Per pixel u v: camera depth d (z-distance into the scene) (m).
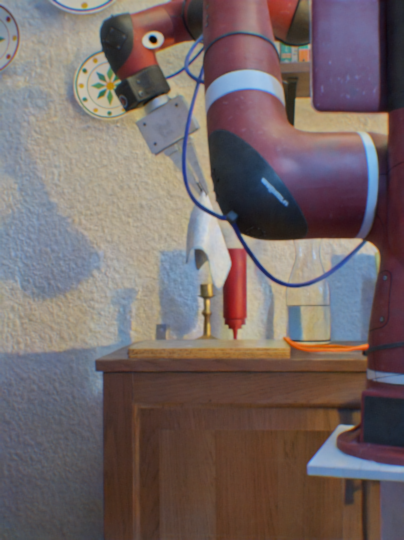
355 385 1.303
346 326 1.760
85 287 1.806
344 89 0.892
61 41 1.820
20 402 1.812
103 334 1.801
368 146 0.905
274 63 0.992
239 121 0.925
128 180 1.802
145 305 1.795
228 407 1.324
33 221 1.817
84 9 1.799
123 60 1.445
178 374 1.325
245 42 0.983
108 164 1.806
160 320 1.792
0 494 1.812
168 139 1.480
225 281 1.647
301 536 1.306
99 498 1.795
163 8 1.494
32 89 1.823
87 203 1.809
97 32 1.814
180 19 1.487
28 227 1.818
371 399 0.842
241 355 1.324
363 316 1.758
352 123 1.767
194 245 1.427
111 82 1.803
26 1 1.827
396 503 0.840
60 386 1.806
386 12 0.897
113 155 1.806
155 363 1.316
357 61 0.893
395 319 0.839
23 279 1.817
